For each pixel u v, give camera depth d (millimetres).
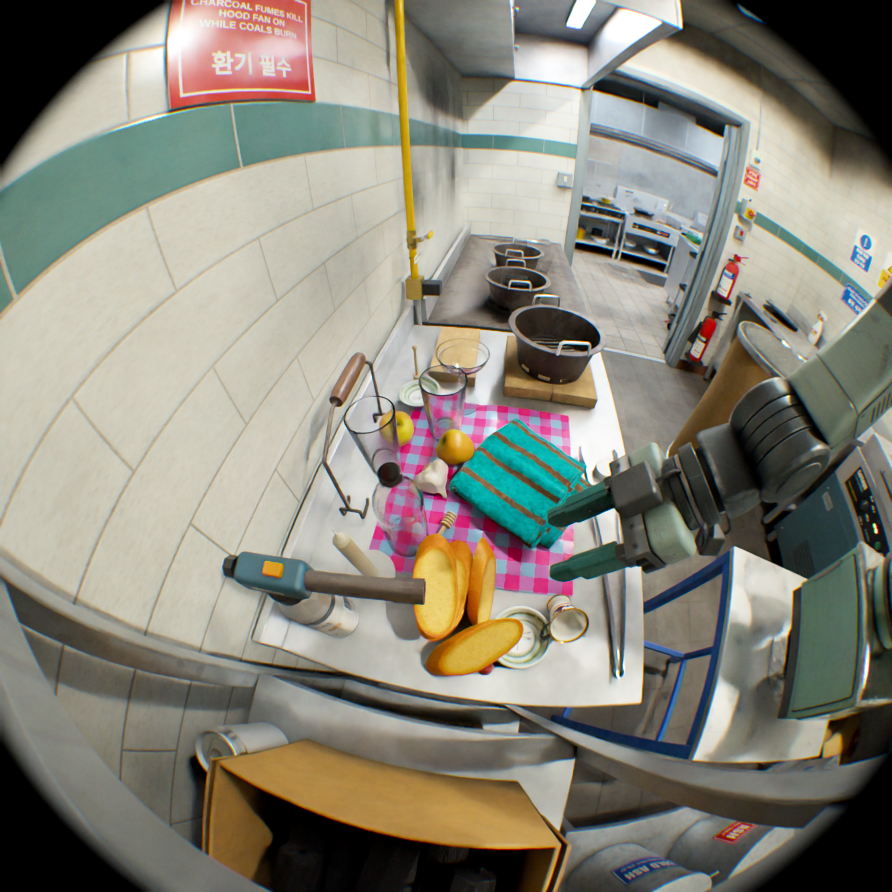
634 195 3482
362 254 612
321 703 316
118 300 157
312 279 461
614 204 3718
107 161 73
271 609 401
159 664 175
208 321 277
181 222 192
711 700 300
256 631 377
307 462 552
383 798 172
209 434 312
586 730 636
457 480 577
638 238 4075
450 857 130
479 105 1130
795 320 1367
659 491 211
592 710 943
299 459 524
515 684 396
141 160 107
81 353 133
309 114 283
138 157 101
